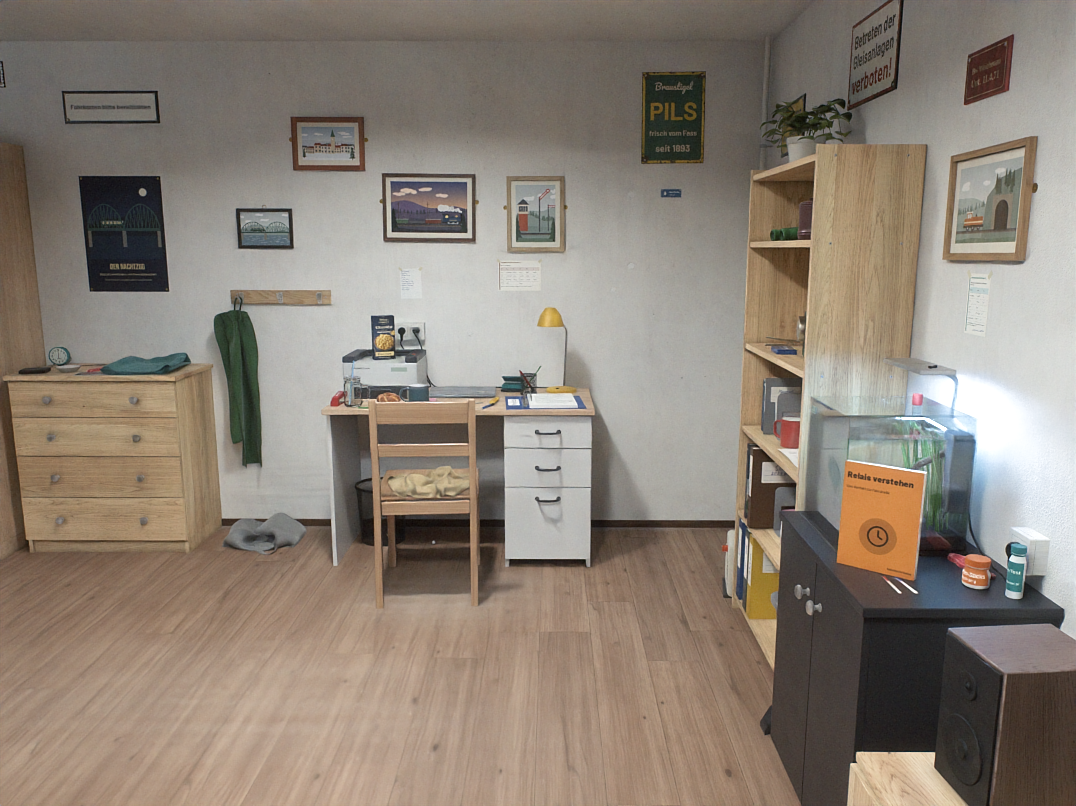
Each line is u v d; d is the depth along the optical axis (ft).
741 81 13.058
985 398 6.579
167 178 13.399
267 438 14.165
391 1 10.921
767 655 9.389
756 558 10.147
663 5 11.087
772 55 12.972
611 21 11.872
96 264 13.653
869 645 5.635
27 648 10.001
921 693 5.690
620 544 13.543
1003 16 6.331
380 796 7.309
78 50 13.056
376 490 10.933
